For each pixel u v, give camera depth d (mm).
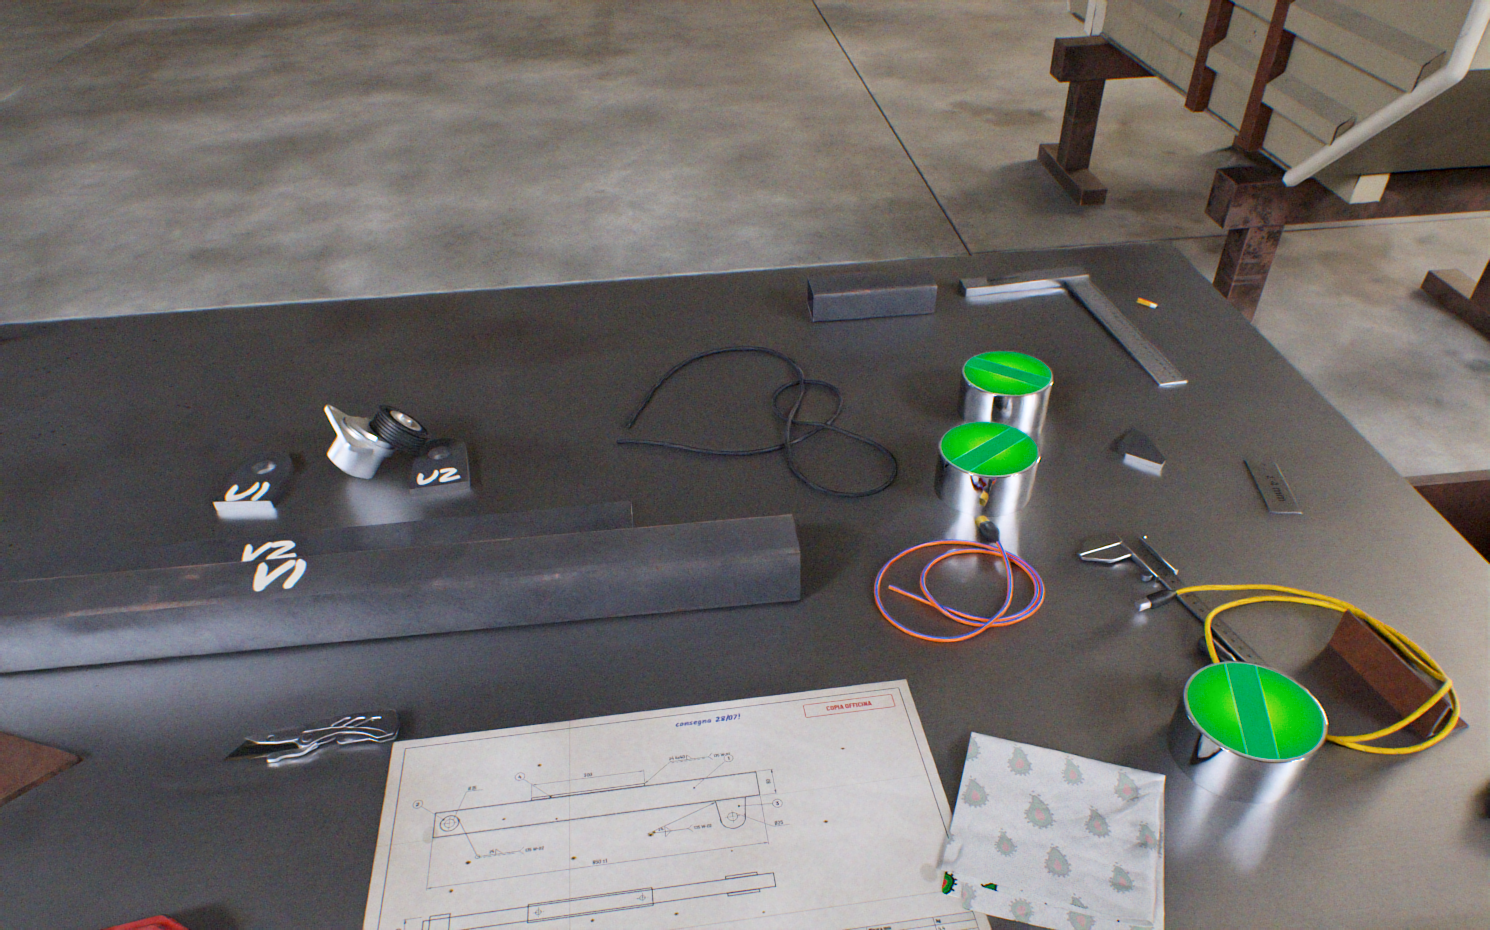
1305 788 744
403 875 710
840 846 718
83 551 991
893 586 914
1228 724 729
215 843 735
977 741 772
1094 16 3329
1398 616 875
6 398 1214
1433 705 761
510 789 763
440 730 809
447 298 1380
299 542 976
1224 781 730
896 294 1282
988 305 1322
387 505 1033
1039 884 687
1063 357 1217
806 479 1039
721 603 896
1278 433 1086
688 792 756
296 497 1048
